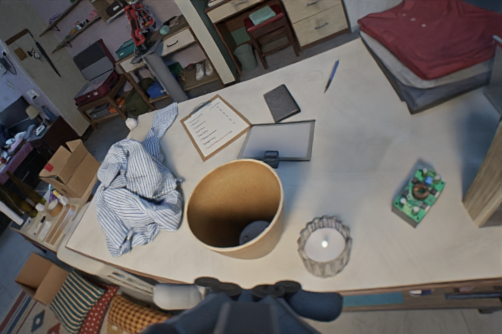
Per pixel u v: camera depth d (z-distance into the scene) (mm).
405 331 215
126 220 467
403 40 289
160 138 790
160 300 89
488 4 509
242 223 358
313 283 203
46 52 3149
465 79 172
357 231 214
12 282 1438
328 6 1411
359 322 320
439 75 195
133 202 474
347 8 1340
